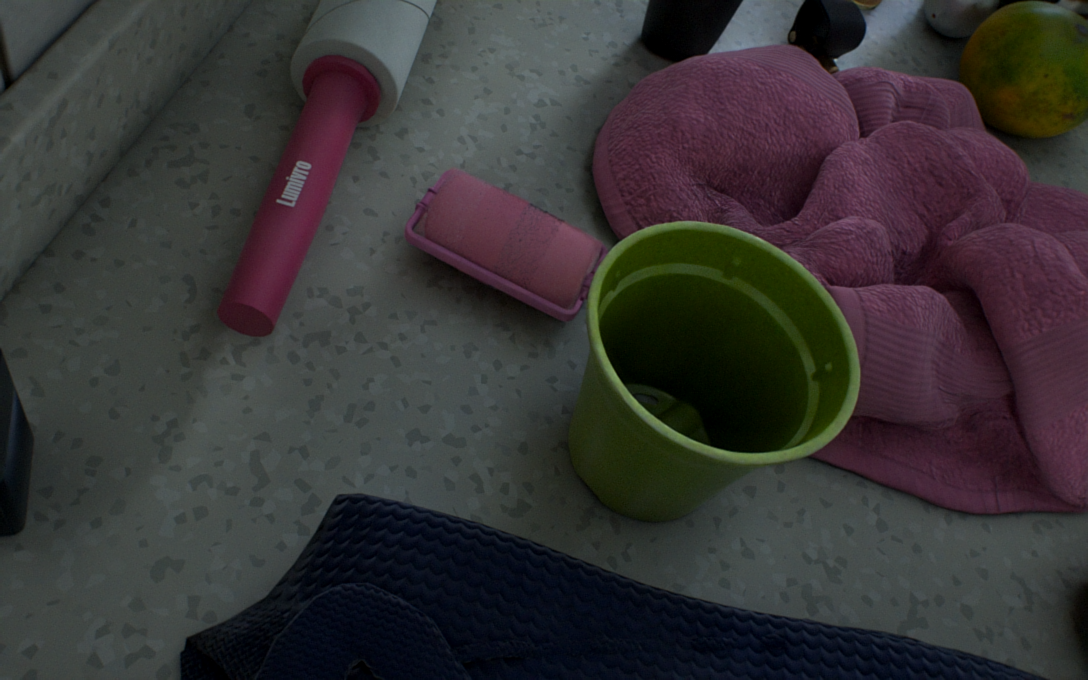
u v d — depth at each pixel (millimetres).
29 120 324
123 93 377
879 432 412
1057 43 522
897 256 445
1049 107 530
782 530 380
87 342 350
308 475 343
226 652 290
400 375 375
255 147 420
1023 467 422
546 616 289
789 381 348
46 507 314
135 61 377
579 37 519
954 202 444
